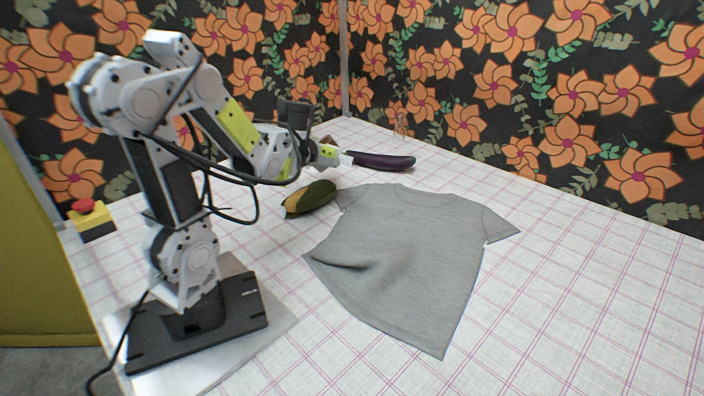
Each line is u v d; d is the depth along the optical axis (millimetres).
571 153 850
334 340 564
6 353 1342
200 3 881
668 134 706
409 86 1117
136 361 520
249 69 1038
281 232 794
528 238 755
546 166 905
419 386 500
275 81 1114
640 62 694
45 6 691
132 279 687
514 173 976
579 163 846
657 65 678
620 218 803
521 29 823
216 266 541
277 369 527
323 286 659
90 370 1276
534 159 921
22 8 670
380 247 737
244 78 1038
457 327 578
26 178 754
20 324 1279
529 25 808
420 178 972
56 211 815
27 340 1328
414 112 1143
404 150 1117
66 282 1164
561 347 544
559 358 529
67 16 719
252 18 988
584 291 633
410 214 812
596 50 737
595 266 682
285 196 916
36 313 1246
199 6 882
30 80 716
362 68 1232
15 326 1285
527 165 940
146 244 496
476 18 887
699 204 714
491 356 535
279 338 570
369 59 1193
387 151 1114
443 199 881
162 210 476
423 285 649
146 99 380
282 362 536
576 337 557
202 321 543
